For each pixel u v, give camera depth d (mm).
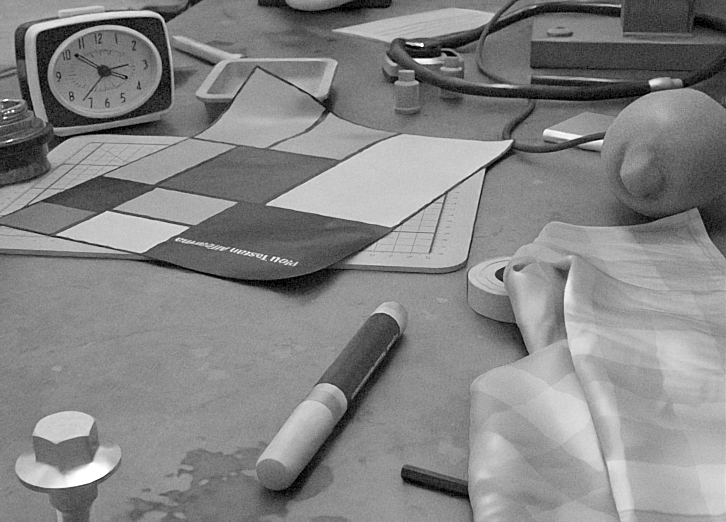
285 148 811
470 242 650
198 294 593
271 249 637
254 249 637
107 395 497
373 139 830
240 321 562
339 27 1219
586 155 798
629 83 926
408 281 604
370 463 444
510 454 421
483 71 1014
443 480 425
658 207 657
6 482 436
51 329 557
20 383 508
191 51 1096
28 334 553
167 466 444
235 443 459
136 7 6180
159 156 798
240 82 984
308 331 551
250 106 868
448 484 424
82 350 536
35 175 758
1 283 609
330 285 600
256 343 540
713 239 651
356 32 1180
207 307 578
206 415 480
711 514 396
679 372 486
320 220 678
